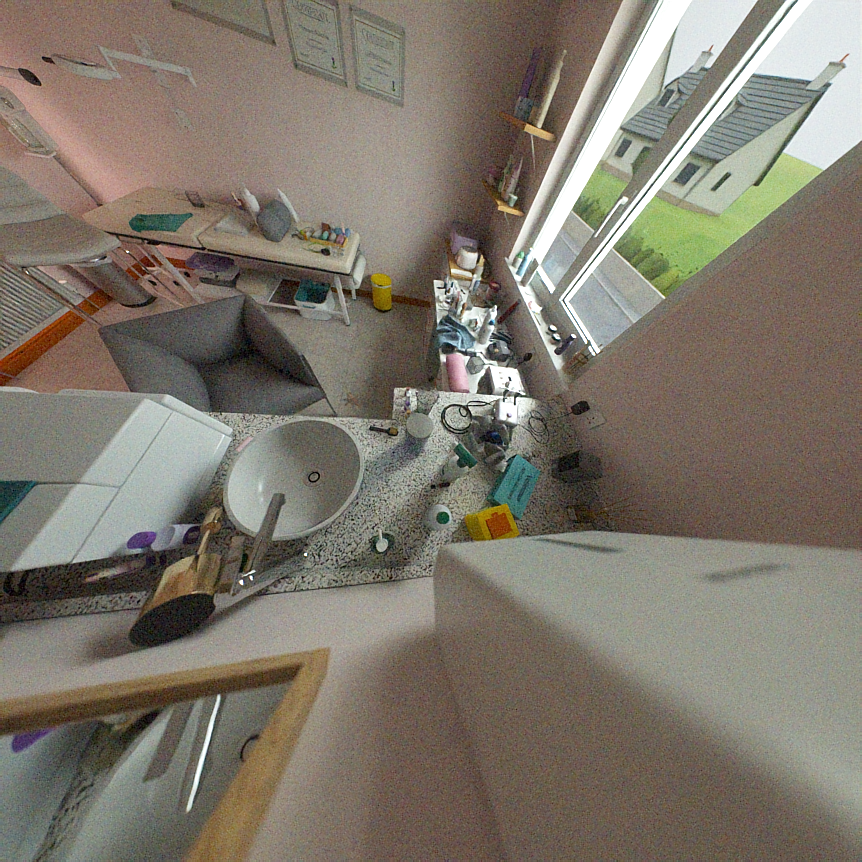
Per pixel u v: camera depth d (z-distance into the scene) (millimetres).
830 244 366
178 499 478
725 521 474
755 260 446
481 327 1319
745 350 456
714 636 59
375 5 1063
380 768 130
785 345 407
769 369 424
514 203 1353
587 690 56
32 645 285
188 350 1055
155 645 273
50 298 1406
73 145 1401
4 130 1246
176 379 923
